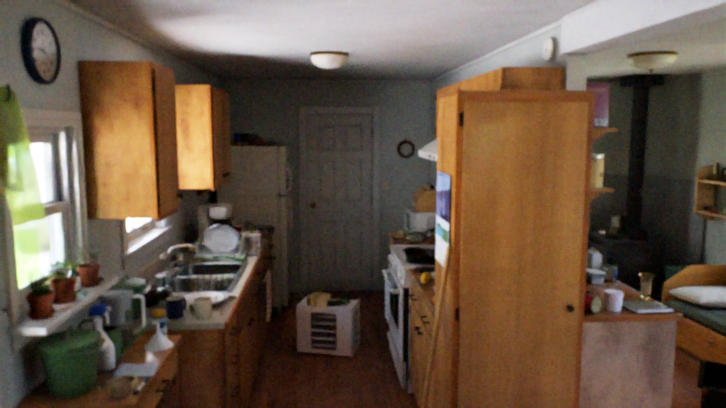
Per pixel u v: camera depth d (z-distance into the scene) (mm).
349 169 6458
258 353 4258
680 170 6021
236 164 5508
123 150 2667
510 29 3196
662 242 5827
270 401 3944
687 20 1975
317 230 6519
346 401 3944
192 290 3649
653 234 6476
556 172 2494
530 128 2463
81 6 2599
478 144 2458
